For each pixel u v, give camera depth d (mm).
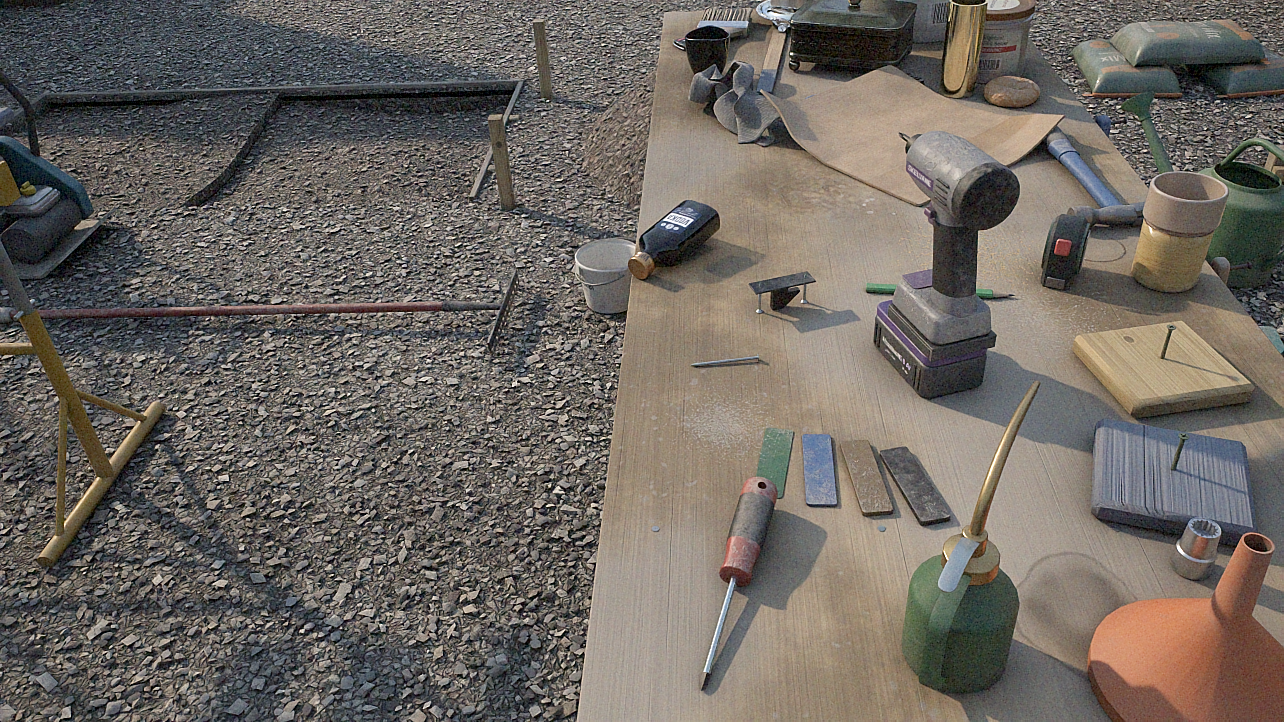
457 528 2063
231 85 4290
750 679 772
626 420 1037
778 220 1374
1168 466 906
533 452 2244
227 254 3066
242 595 1944
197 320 2773
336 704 1727
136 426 2339
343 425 2346
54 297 2913
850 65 1779
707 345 1140
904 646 774
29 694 1782
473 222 3162
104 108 4294
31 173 3138
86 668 1823
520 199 3271
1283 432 972
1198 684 691
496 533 2047
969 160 910
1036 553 862
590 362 2516
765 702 755
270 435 2338
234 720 1714
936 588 726
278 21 5046
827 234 1336
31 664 1836
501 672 1759
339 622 1870
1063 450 966
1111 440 938
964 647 720
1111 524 885
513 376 2482
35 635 1881
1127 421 996
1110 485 890
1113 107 3638
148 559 2025
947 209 930
